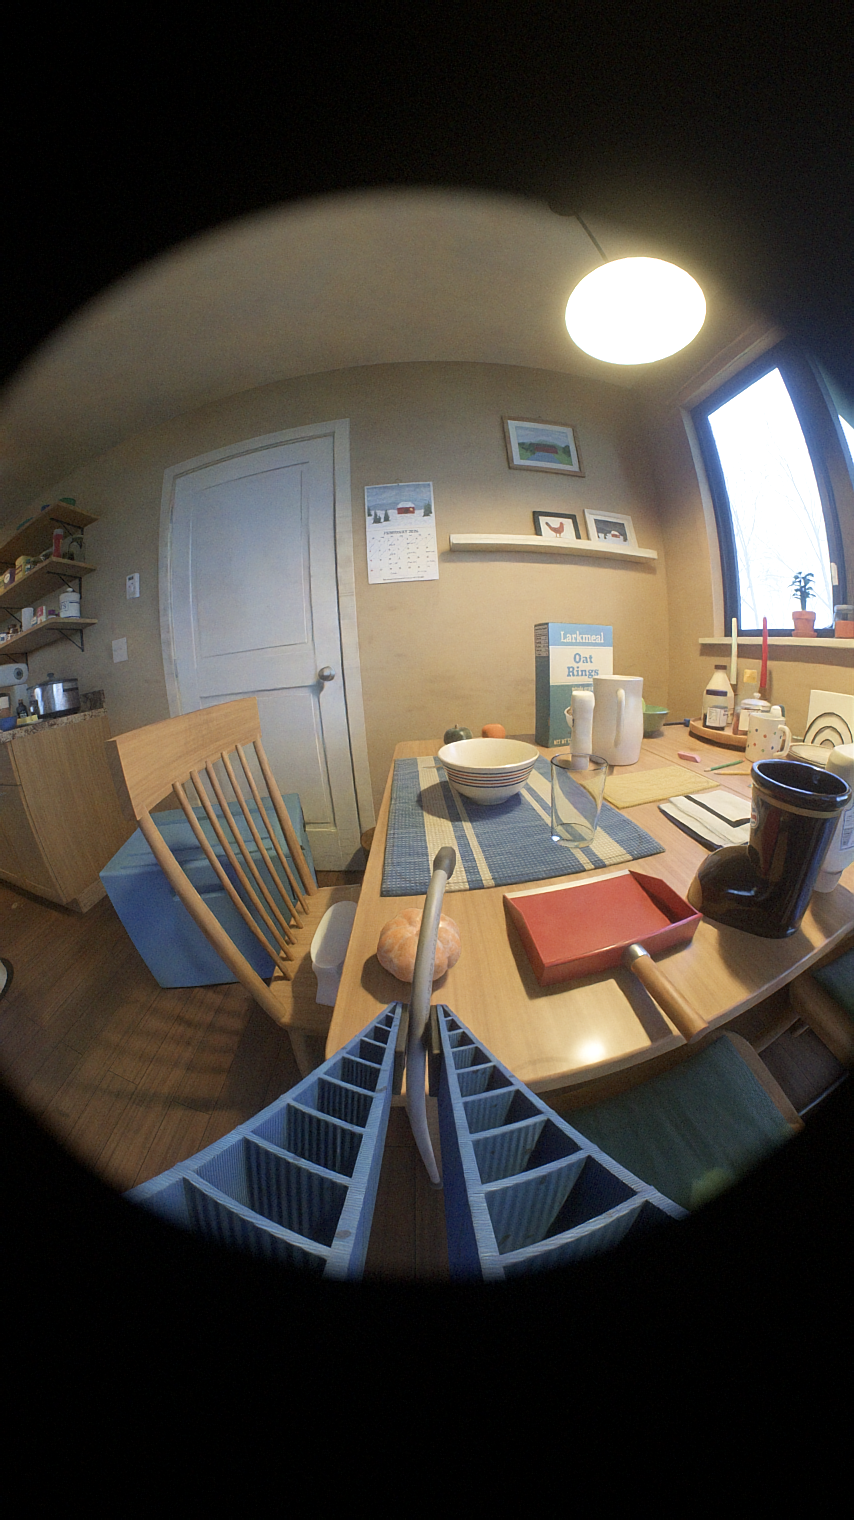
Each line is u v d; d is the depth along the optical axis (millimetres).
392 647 1275
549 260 378
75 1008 527
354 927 251
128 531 1104
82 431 736
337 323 697
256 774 1393
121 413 774
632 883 263
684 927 178
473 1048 50
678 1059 243
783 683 684
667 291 208
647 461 1066
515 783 437
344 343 814
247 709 614
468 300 612
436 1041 55
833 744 439
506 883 294
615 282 248
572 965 175
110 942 862
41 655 1215
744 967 138
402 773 628
